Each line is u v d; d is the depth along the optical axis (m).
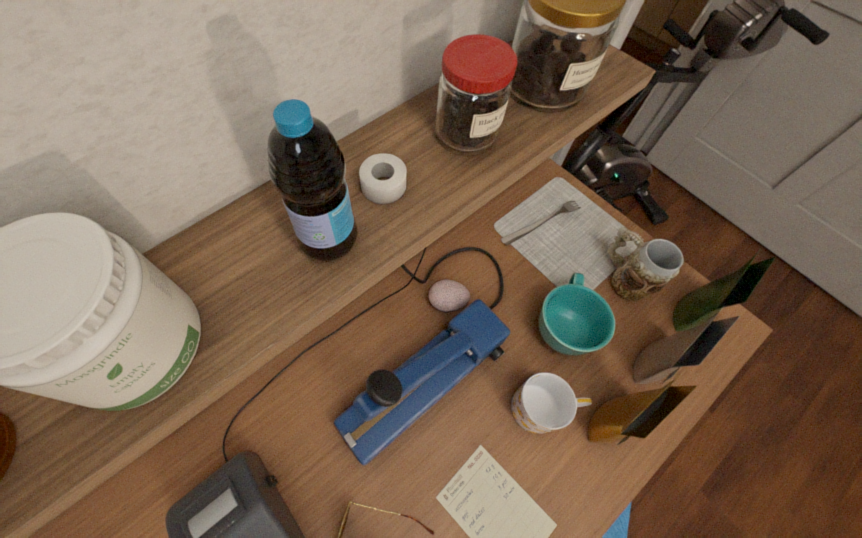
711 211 1.850
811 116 1.407
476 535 0.621
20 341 0.237
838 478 1.337
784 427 1.413
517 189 0.938
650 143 1.975
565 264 0.841
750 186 1.670
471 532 0.622
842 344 1.550
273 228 0.424
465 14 0.475
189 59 0.313
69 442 0.328
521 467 0.665
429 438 0.688
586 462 0.667
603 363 0.744
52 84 0.268
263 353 0.362
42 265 0.260
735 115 1.592
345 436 0.645
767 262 0.668
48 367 0.248
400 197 0.439
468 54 0.400
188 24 0.295
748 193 1.691
